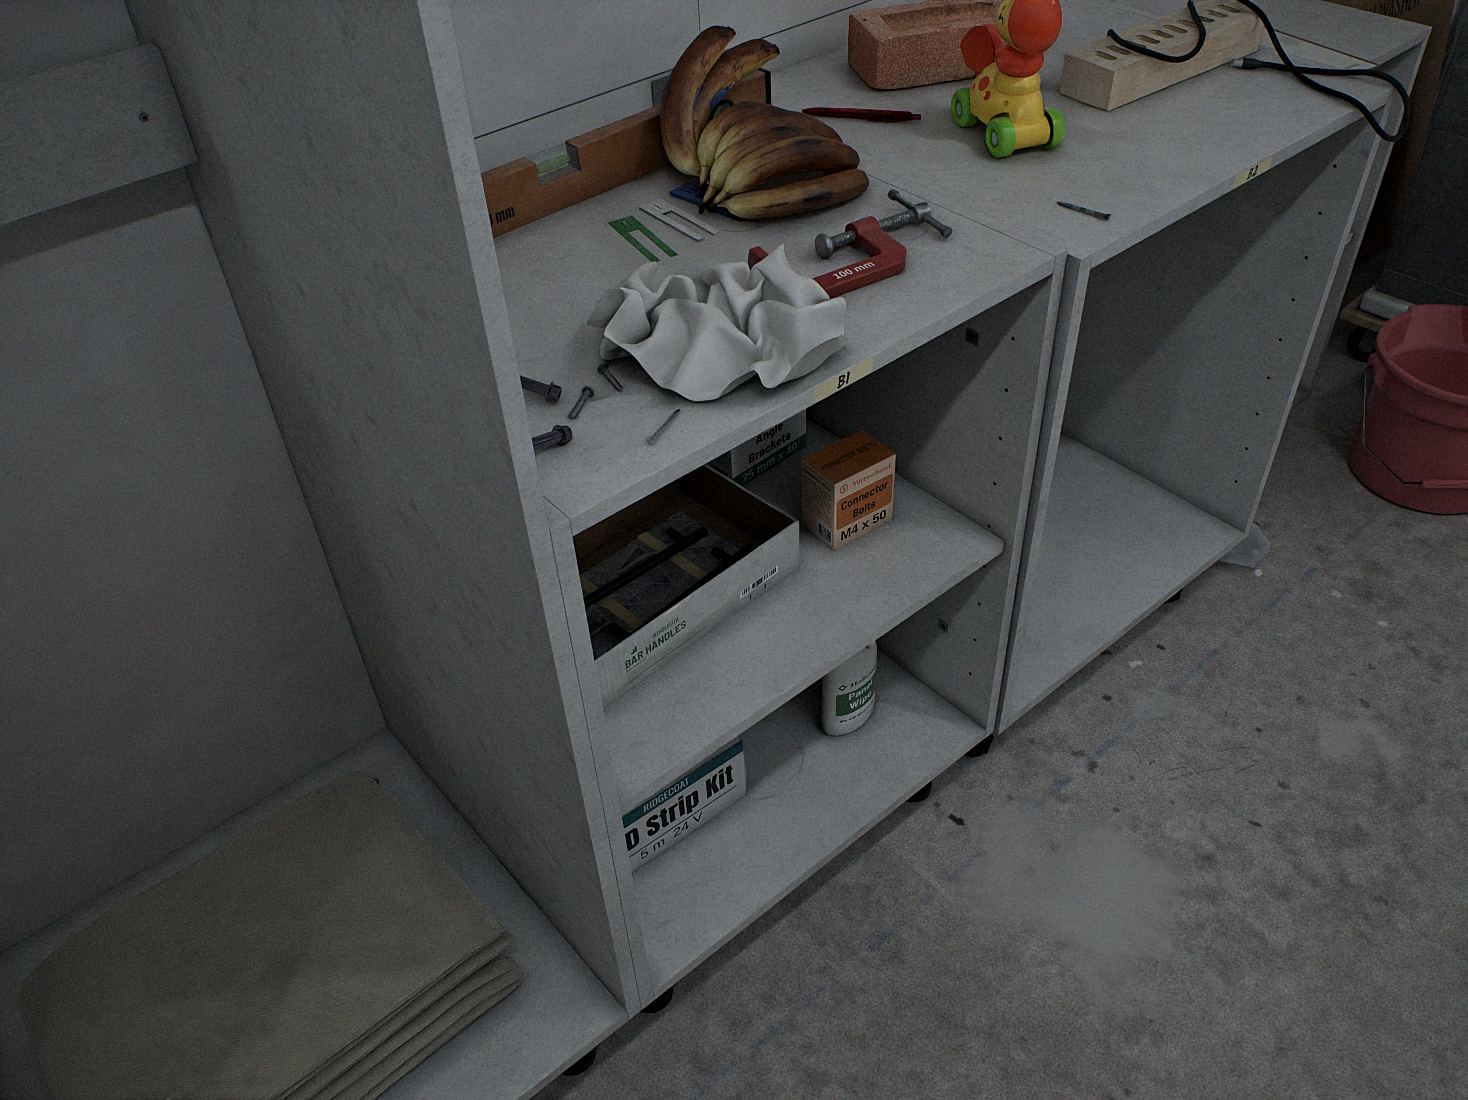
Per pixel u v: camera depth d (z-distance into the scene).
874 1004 1.534
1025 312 1.232
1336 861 1.660
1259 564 2.098
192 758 1.494
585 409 1.010
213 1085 1.173
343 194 0.853
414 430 0.977
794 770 1.601
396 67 0.694
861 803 1.558
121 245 1.142
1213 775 1.774
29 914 1.450
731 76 1.304
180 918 1.312
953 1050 1.486
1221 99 1.438
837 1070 1.473
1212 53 1.485
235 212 1.081
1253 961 1.557
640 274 1.052
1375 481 2.205
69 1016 1.240
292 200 0.944
